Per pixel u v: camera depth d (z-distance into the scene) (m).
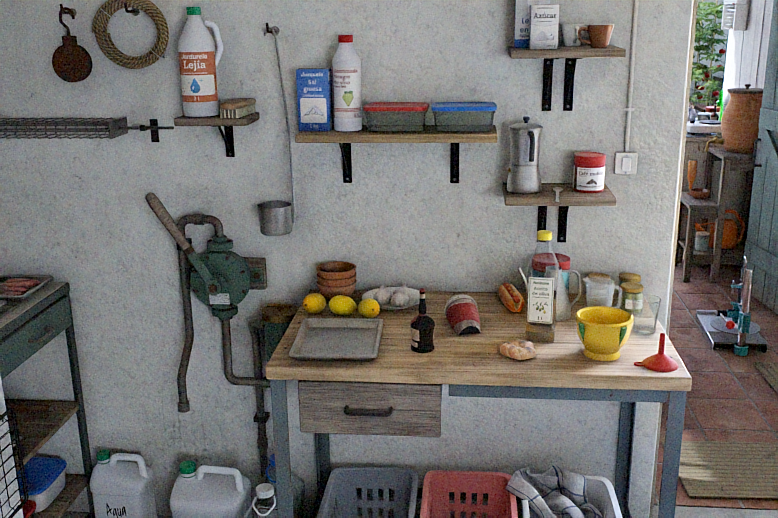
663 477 2.073
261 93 2.482
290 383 2.748
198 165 2.562
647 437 2.677
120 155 2.578
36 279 2.686
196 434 2.840
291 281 2.643
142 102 2.522
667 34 2.323
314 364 2.077
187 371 2.773
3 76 2.543
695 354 4.217
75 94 2.536
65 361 2.808
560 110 2.411
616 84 2.375
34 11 2.475
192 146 2.546
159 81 2.499
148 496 2.812
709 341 4.334
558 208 2.492
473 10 2.355
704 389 3.835
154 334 2.745
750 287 4.101
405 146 2.485
